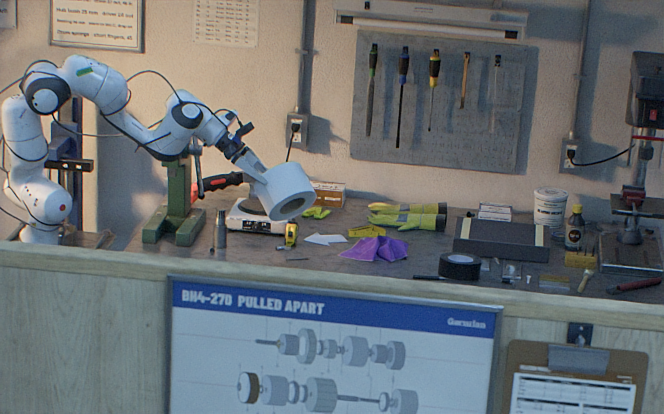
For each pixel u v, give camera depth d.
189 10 5.359
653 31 5.250
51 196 4.538
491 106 5.381
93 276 2.727
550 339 2.699
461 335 2.697
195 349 2.751
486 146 5.438
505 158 5.449
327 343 2.725
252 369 2.757
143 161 5.588
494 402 2.755
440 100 5.388
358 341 2.718
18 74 5.501
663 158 5.418
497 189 5.515
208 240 5.042
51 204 4.539
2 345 2.795
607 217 5.520
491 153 5.446
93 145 5.580
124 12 5.373
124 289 2.731
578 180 5.476
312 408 2.776
